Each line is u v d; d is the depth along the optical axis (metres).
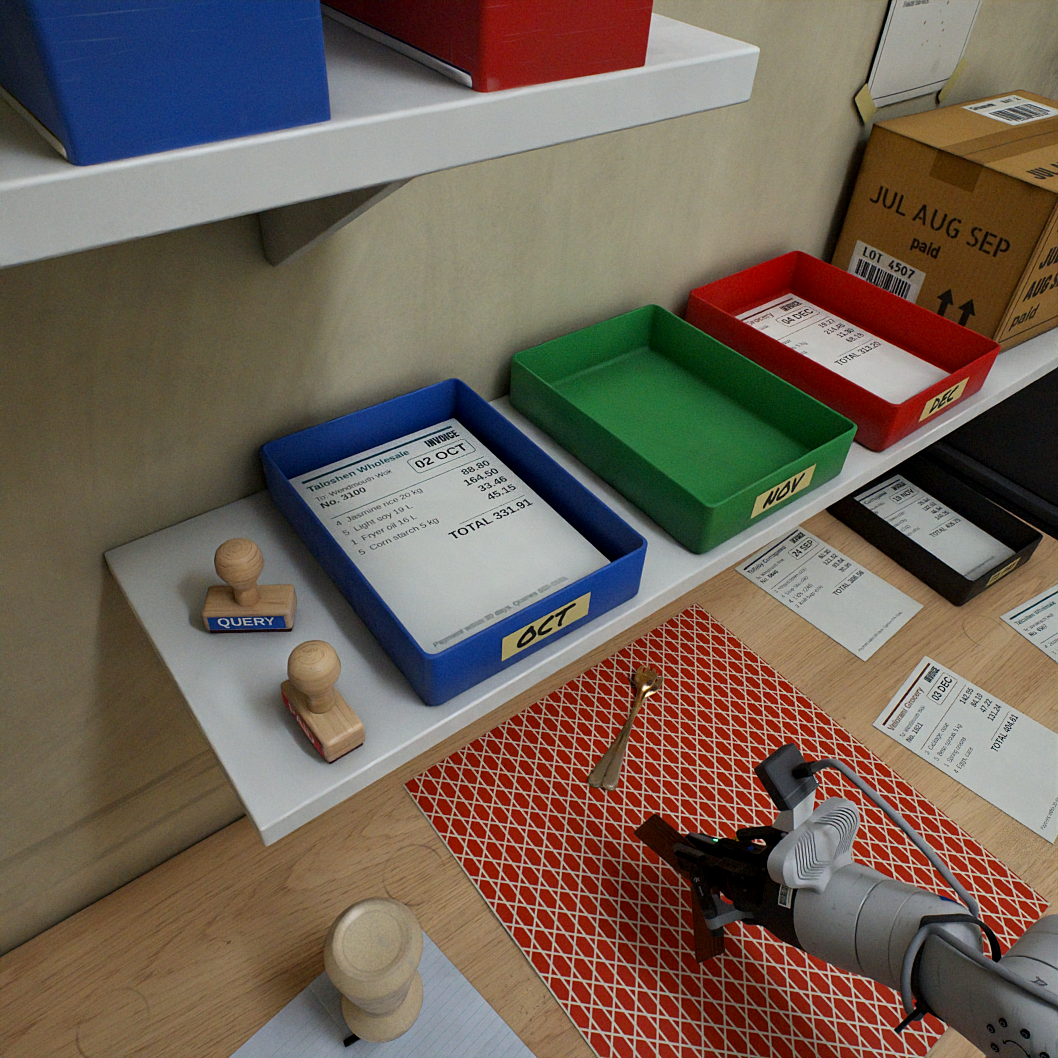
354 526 0.609
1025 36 0.992
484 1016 0.758
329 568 0.585
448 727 0.523
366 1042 0.738
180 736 0.765
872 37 0.820
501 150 0.274
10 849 0.714
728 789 0.936
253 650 0.549
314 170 0.239
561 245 0.719
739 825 0.905
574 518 0.633
